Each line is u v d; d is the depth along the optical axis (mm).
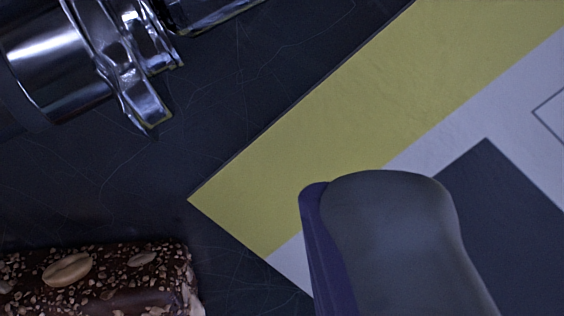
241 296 211
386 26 168
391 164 185
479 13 165
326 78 174
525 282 202
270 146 183
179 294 191
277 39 171
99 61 126
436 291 62
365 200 72
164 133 183
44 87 137
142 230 199
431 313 60
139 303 185
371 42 170
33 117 140
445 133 180
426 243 68
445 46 169
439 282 63
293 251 198
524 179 186
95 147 185
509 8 165
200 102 179
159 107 139
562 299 205
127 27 136
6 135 149
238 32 170
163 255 195
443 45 169
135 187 191
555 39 168
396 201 71
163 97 142
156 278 188
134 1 134
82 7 127
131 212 195
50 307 187
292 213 193
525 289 203
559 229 193
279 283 209
